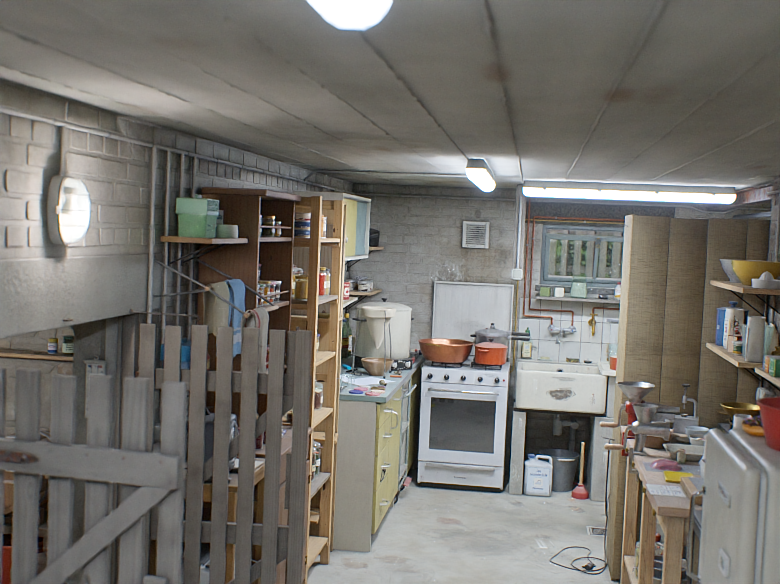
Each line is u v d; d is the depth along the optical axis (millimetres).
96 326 3656
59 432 2337
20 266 2764
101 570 2328
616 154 4106
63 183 2918
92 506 2326
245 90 2638
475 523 6328
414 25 1724
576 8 1547
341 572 5323
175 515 2276
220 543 3589
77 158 3085
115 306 3404
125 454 2274
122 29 1865
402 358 6732
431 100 2687
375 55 2023
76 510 3707
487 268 7584
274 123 3465
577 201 7438
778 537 2552
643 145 3676
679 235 5208
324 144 4239
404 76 2291
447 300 7612
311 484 5138
